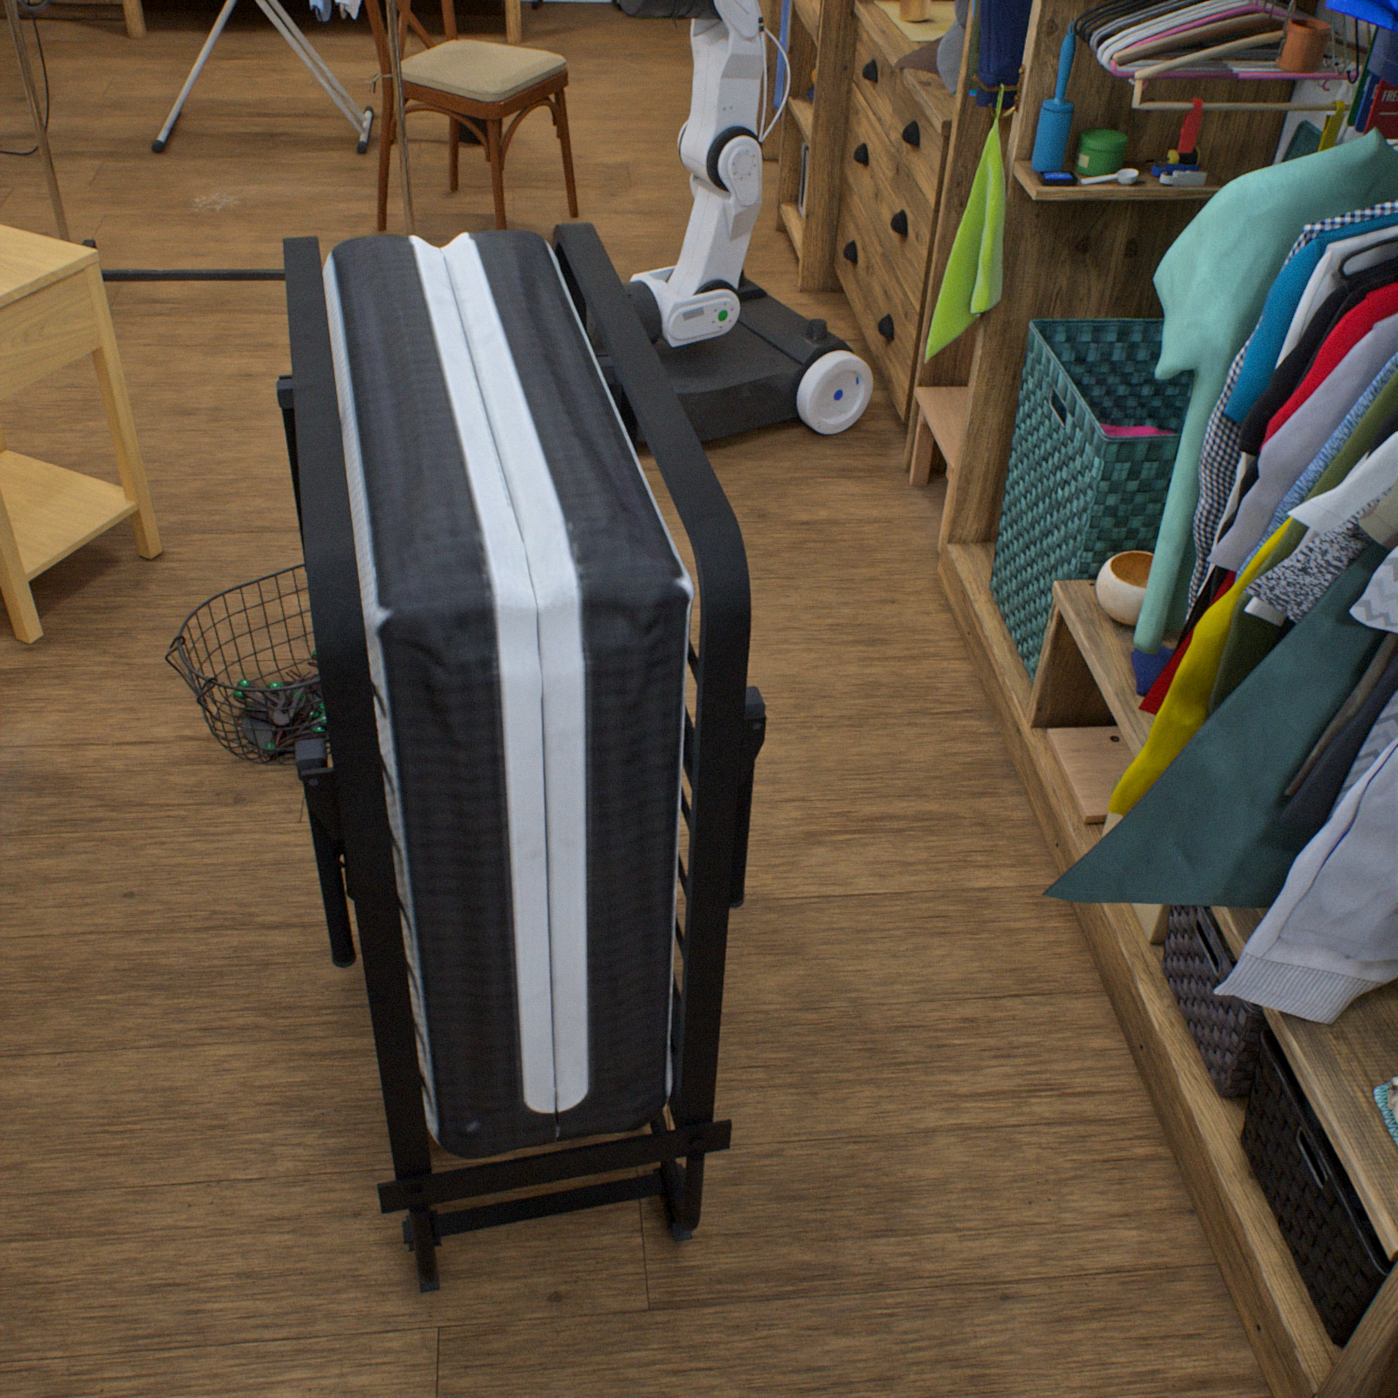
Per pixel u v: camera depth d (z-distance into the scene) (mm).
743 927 2373
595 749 1311
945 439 3180
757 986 2279
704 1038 1609
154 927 2322
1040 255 2702
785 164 4541
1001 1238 1962
